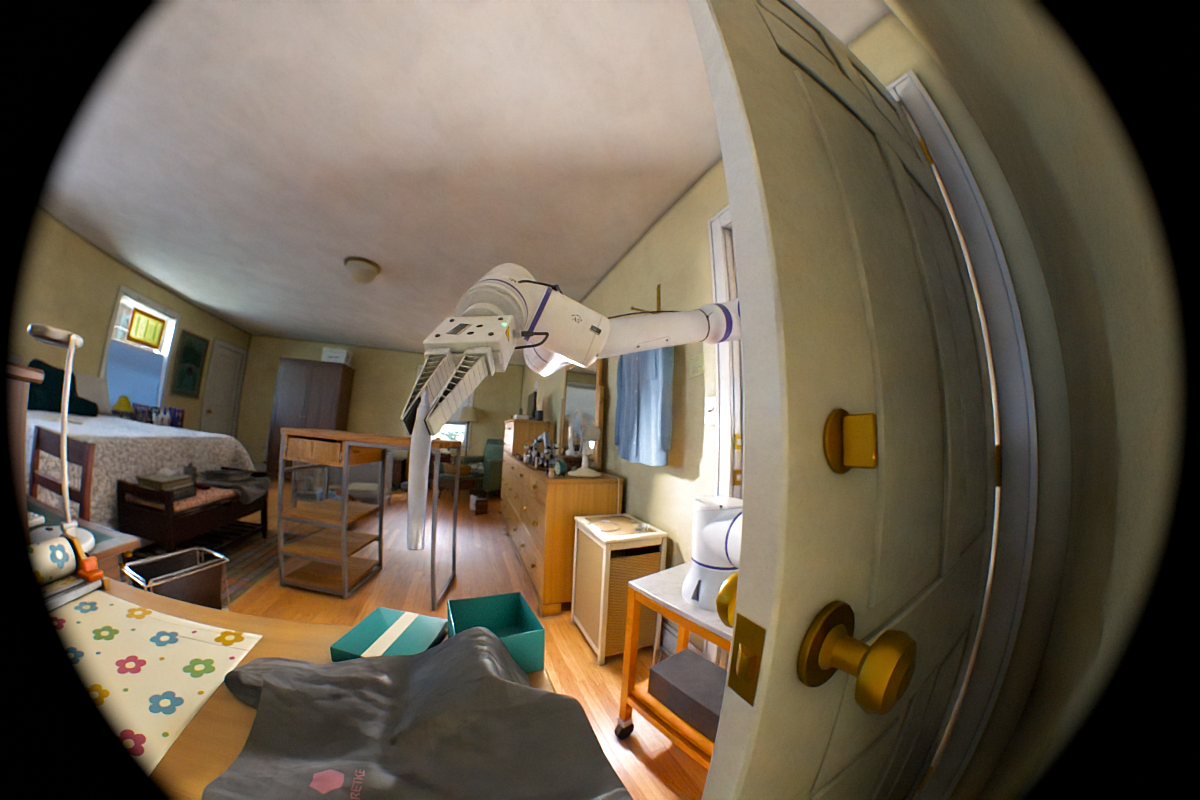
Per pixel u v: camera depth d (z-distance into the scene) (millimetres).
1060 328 286
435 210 1786
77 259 928
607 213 1828
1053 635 201
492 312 390
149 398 2194
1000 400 426
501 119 1178
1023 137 142
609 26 782
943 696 297
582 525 1557
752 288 193
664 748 761
